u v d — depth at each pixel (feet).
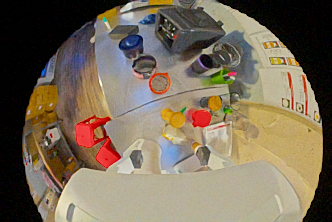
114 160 2.637
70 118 2.370
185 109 1.296
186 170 1.840
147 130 1.354
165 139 1.489
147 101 1.160
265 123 0.821
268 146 0.865
